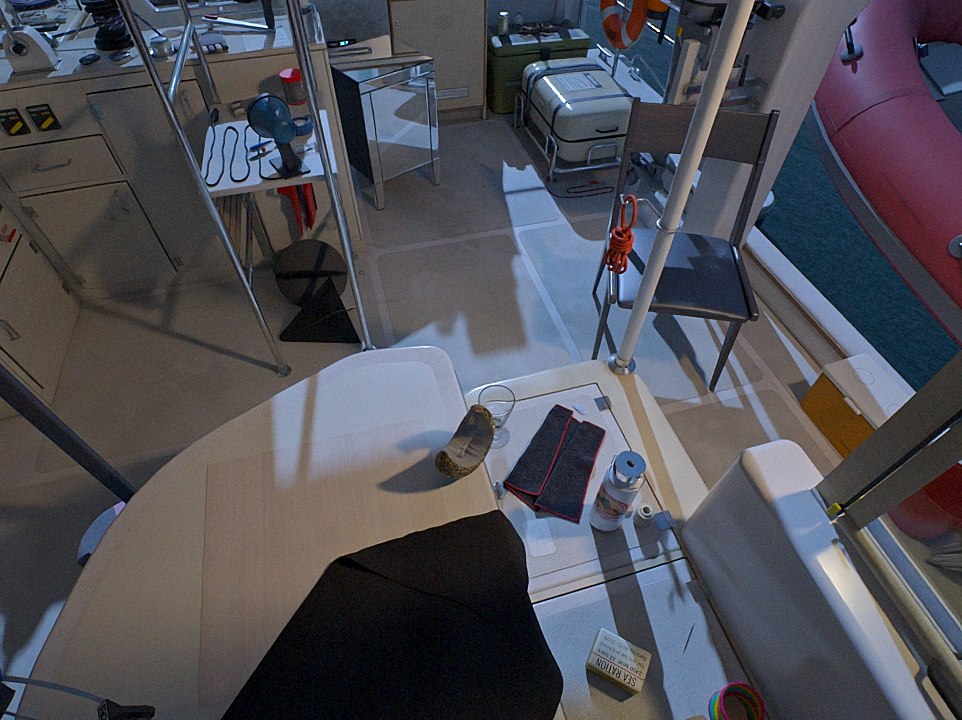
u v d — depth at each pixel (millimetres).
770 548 876
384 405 1076
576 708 967
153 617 815
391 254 2499
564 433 1339
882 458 729
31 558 1575
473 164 3014
